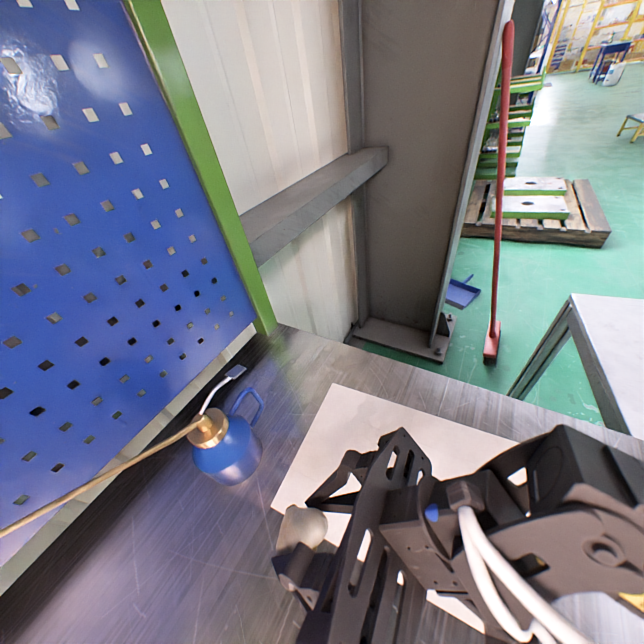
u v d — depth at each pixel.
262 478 0.380
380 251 1.385
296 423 0.434
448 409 0.415
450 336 1.537
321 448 0.398
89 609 0.303
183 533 0.344
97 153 0.275
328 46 0.840
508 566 0.100
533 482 0.122
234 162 0.656
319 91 0.857
